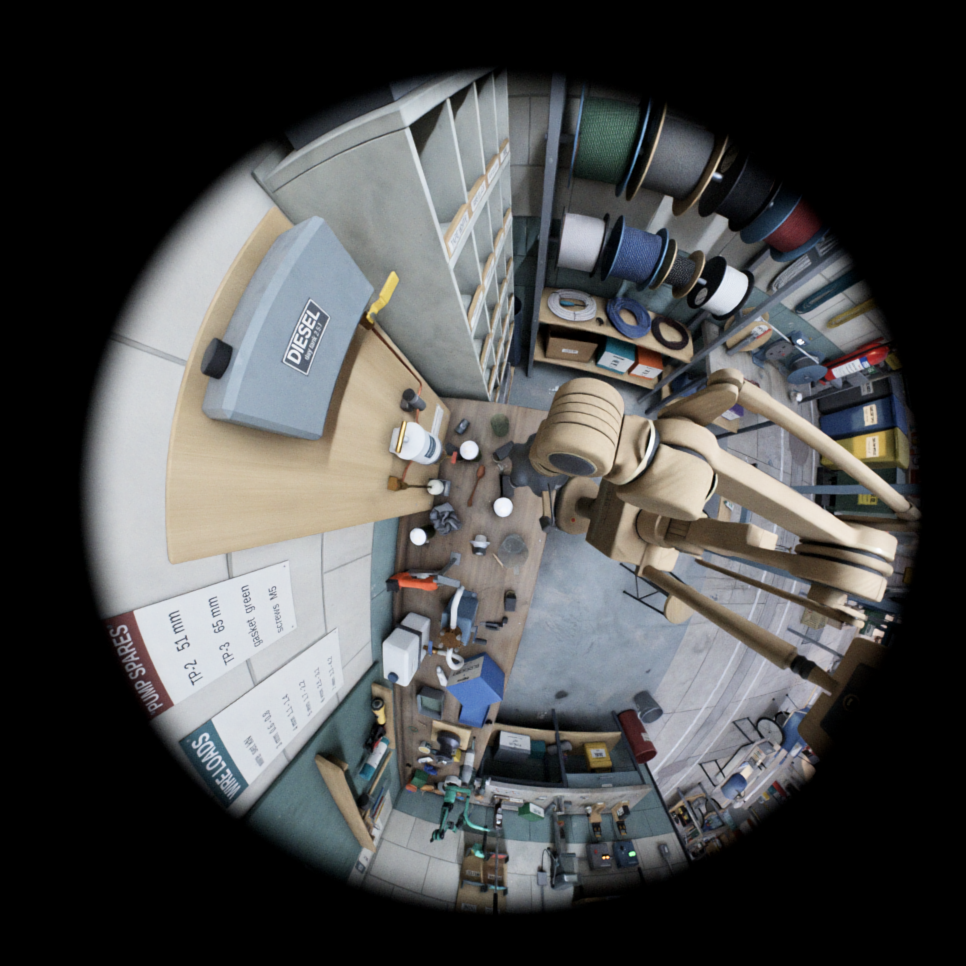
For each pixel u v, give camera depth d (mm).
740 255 397
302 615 352
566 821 734
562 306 995
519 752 1226
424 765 896
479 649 846
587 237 513
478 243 402
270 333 108
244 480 161
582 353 1284
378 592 706
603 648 1650
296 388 154
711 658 1511
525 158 341
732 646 1480
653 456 130
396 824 594
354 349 285
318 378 176
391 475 515
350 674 514
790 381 693
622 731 1342
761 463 1463
